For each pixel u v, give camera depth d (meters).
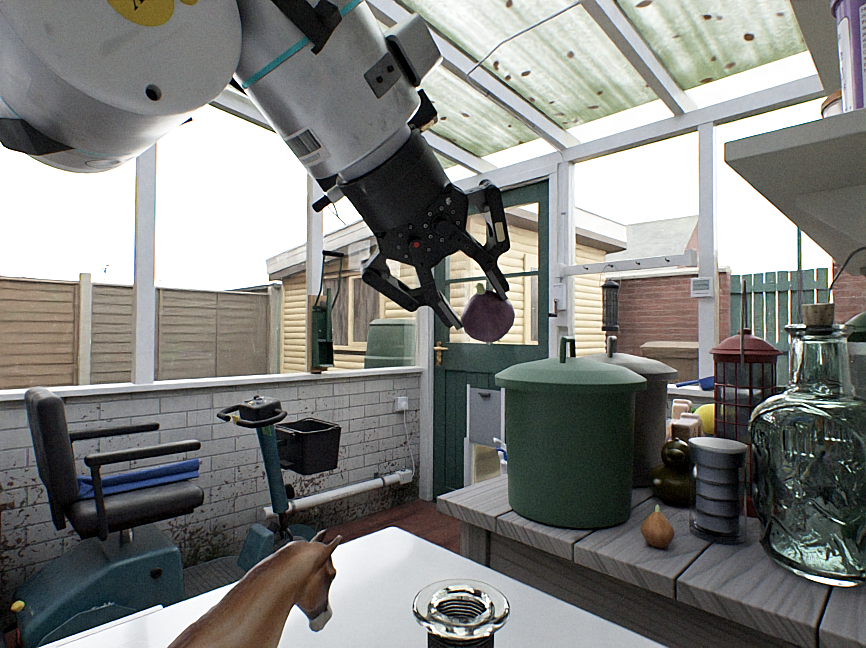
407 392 3.221
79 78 0.208
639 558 0.519
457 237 0.396
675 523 0.616
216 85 0.245
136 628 0.441
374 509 3.018
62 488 1.460
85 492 1.589
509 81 2.168
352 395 2.910
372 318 5.184
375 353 4.124
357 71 0.295
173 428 2.214
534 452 0.611
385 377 3.090
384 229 0.368
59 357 4.986
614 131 2.555
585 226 5.209
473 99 2.334
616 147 2.365
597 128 2.508
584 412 0.587
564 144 2.534
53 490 1.455
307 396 2.697
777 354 0.636
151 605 1.646
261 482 2.505
